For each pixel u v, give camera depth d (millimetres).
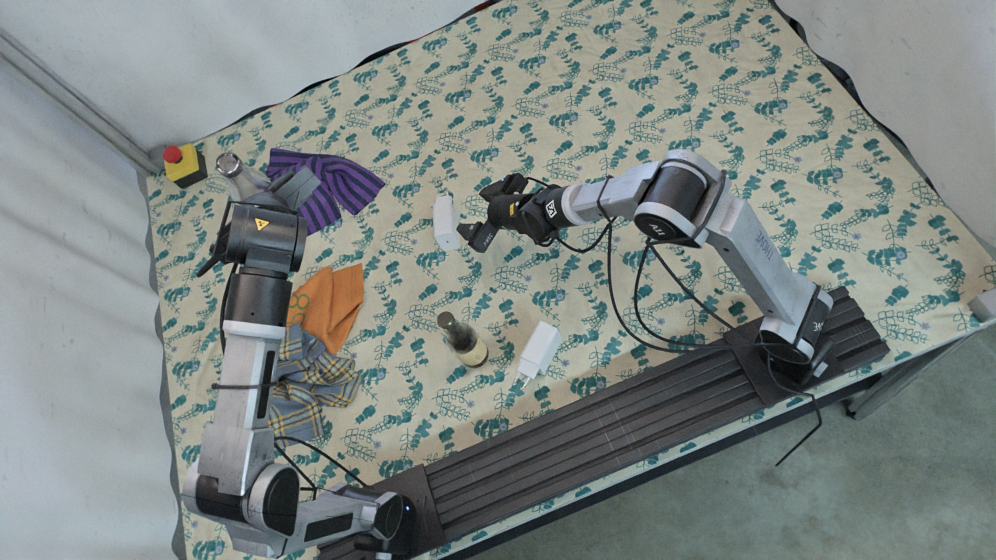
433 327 1166
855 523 1582
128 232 1366
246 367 602
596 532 1706
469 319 1156
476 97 1372
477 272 1193
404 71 1452
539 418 1011
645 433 966
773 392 943
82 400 1038
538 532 1739
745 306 1053
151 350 1245
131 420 1127
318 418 1133
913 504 1572
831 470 1643
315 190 1334
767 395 944
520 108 1332
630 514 1706
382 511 836
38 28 1184
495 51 1415
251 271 606
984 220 987
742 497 1663
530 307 1139
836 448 1661
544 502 996
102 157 1401
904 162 1095
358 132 1406
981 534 1516
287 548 665
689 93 1253
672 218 688
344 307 1204
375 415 1119
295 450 1126
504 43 1419
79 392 1038
